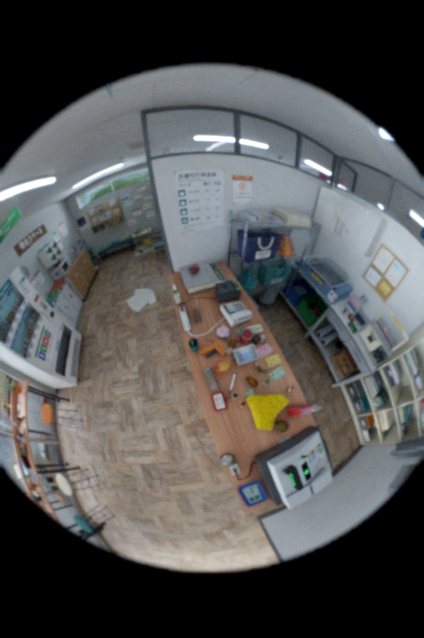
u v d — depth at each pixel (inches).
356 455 24.83
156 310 94.27
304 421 25.67
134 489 29.87
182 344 79.24
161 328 85.82
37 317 41.36
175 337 81.94
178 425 54.37
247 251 50.03
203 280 50.30
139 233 141.95
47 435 33.42
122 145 26.76
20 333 28.31
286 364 35.46
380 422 23.07
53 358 47.48
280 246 56.19
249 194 40.63
